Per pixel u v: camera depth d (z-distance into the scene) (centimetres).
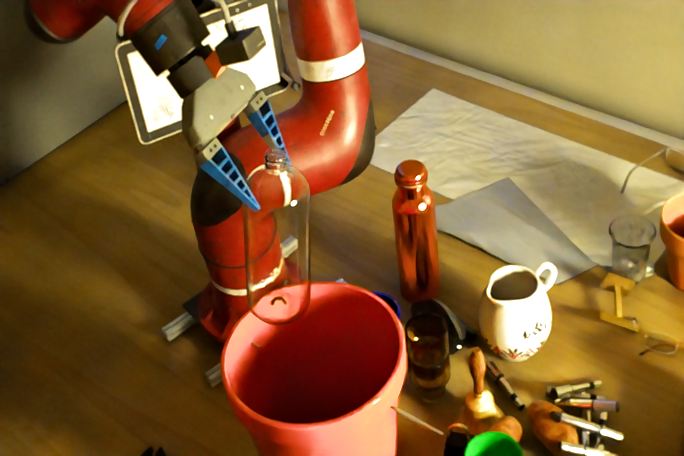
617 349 167.3
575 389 158.4
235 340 141.3
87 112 236.0
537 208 195.9
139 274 196.0
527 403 161.1
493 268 185.3
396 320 138.9
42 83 223.6
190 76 112.4
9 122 220.2
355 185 208.7
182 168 220.6
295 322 149.1
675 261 171.3
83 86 232.7
